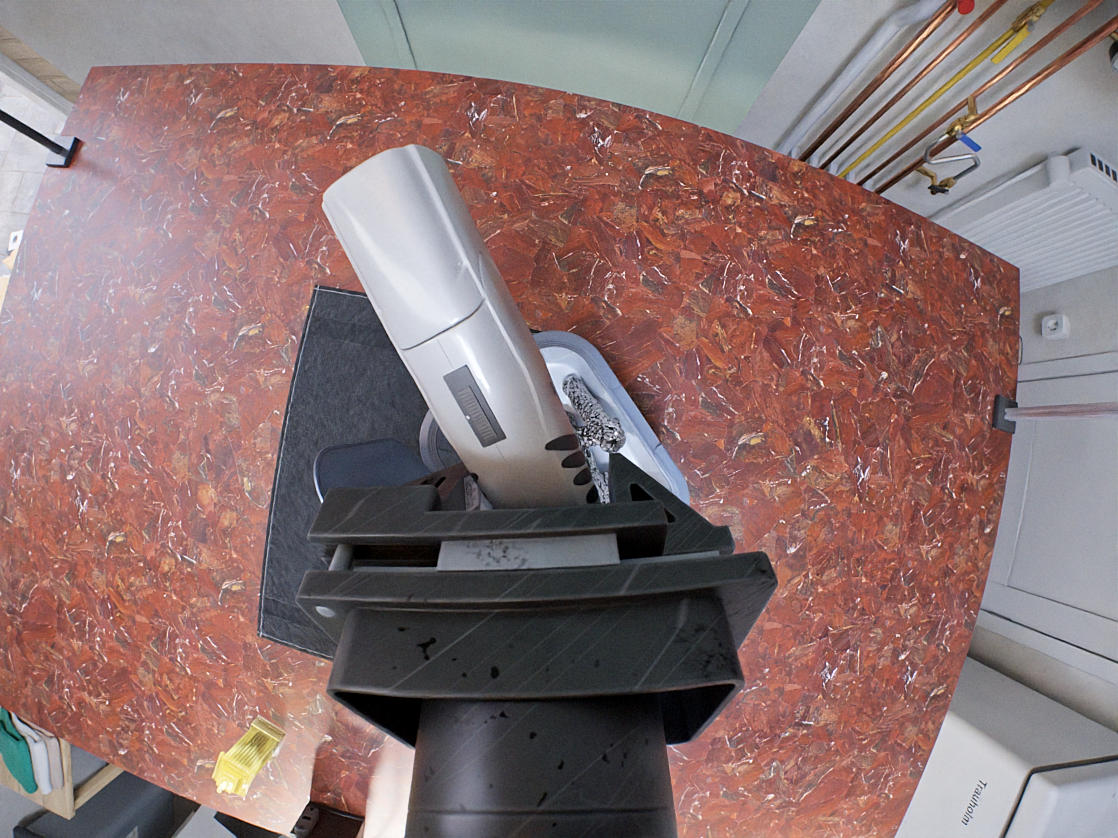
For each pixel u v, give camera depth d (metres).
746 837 0.548
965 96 0.673
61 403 0.502
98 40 0.701
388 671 0.073
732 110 0.643
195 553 0.513
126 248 0.516
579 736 0.067
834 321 0.577
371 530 0.096
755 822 0.550
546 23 0.543
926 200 1.040
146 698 0.497
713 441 0.560
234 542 0.518
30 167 1.181
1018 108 0.638
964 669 0.990
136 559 0.505
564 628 0.080
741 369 0.566
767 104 0.924
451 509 0.119
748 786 0.551
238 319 0.527
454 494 0.124
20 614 0.483
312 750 0.514
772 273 0.573
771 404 0.567
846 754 0.562
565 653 0.076
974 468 0.589
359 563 0.103
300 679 0.518
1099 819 0.469
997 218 0.873
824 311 0.576
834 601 0.566
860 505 0.572
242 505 0.521
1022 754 0.568
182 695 0.502
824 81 0.793
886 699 0.569
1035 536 1.068
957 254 0.599
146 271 0.518
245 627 0.515
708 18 0.475
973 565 0.585
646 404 0.556
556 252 0.555
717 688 0.083
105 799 0.935
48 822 0.779
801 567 0.564
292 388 0.526
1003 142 0.734
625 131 0.567
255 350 0.528
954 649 0.579
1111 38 0.396
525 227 0.554
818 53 0.726
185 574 0.511
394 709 0.098
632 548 0.100
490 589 0.083
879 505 0.574
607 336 0.556
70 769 0.728
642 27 0.519
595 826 0.055
